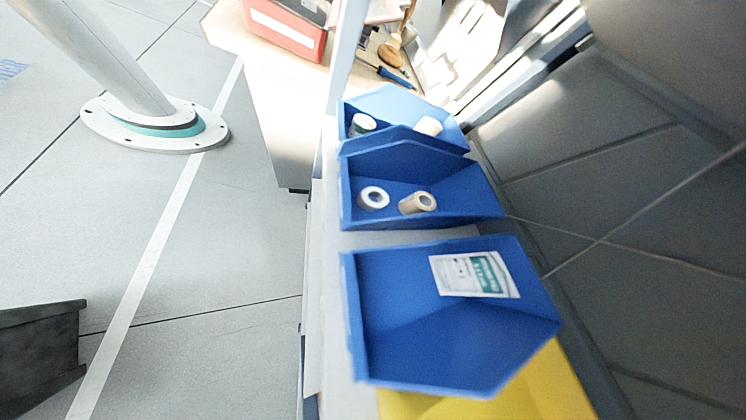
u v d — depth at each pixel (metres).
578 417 0.214
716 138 0.189
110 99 0.726
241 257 0.784
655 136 0.221
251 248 0.817
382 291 0.224
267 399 0.627
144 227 0.688
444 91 0.477
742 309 0.172
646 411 0.214
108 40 0.535
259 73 0.346
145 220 0.698
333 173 0.283
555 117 0.311
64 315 0.501
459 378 0.125
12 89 0.700
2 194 0.573
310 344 0.412
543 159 0.323
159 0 1.265
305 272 0.758
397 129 0.230
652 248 0.217
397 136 0.246
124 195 0.704
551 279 0.304
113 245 0.630
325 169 0.280
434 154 0.250
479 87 0.418
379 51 0.506
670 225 0.208
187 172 0.842
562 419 0.226
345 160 0.232
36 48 0.798
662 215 0.213
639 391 0.219
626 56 0.221
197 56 1.187
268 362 0.671
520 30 0.326
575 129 0.287
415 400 0.144
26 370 0.407
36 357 0.428
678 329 0.200
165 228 0.714
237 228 0.829
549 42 0.326
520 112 0.362
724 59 0.121
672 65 0.168
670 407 0.201
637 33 0.170
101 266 0.597
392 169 0.287
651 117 0.224
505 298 0.234
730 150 0.182
